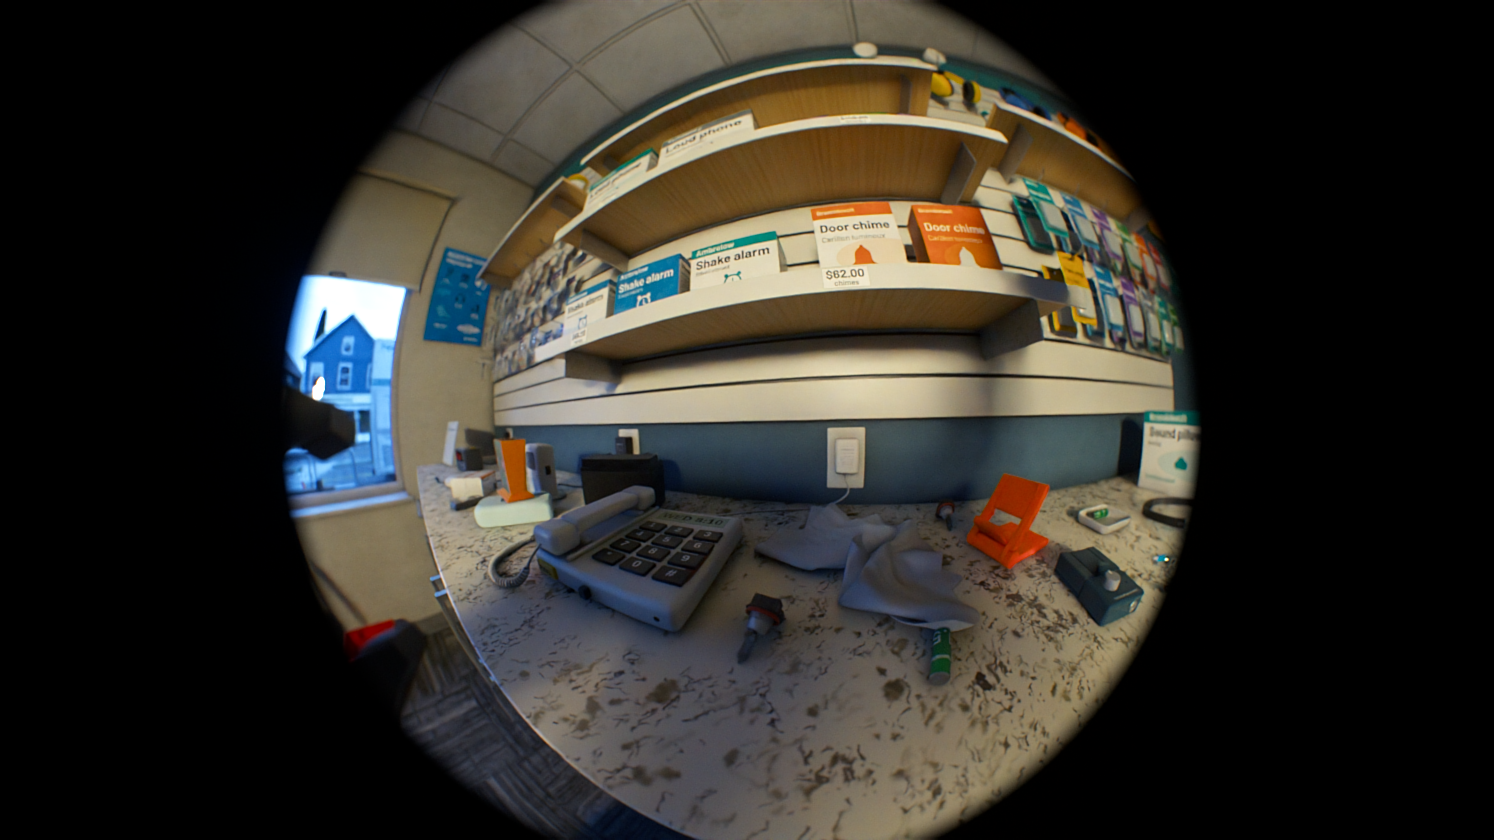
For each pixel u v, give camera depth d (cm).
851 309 32.4
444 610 14.4
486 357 98.4
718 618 18.7
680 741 6.9
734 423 53.0
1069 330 21.9
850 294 27.6
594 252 47.9
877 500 43.4
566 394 69.9
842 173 32.4
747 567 27.2
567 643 13.0
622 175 42.2
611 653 13.2
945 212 23.8
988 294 20.4
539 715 5.7
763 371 47.8
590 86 41.8
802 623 17.5
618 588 17.9
